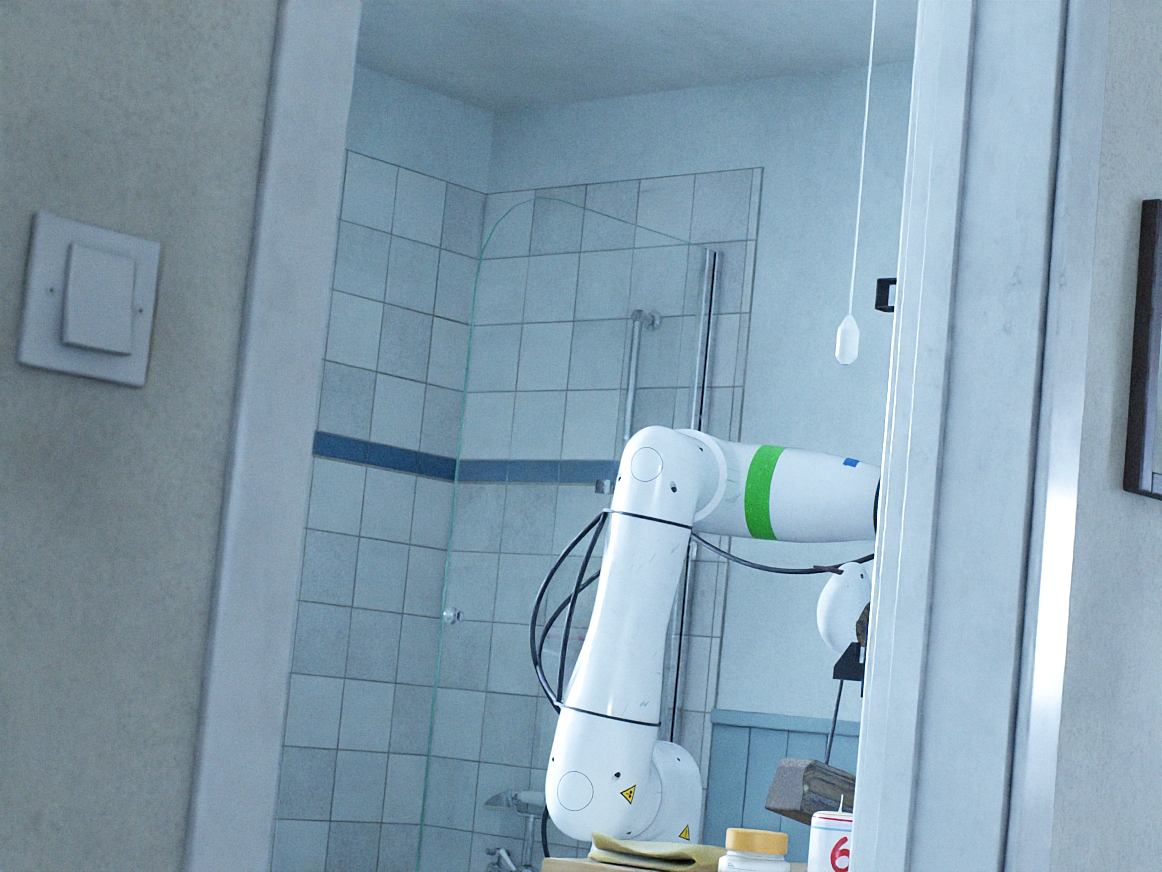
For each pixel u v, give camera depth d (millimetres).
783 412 4749
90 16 1333
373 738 5114
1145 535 2255
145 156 1362
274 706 1416
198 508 1391
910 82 4662
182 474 1382
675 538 2933
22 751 1297
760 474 3055
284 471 1423
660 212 5030
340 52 1458
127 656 1351
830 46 4627
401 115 5196
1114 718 2209
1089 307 2148
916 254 2206
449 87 5222
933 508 2142
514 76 5078
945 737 2108
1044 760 2087
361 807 5086
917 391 2171
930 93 2222
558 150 5266
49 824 1310
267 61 1432
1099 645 2188
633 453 2943
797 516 3035
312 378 1440
